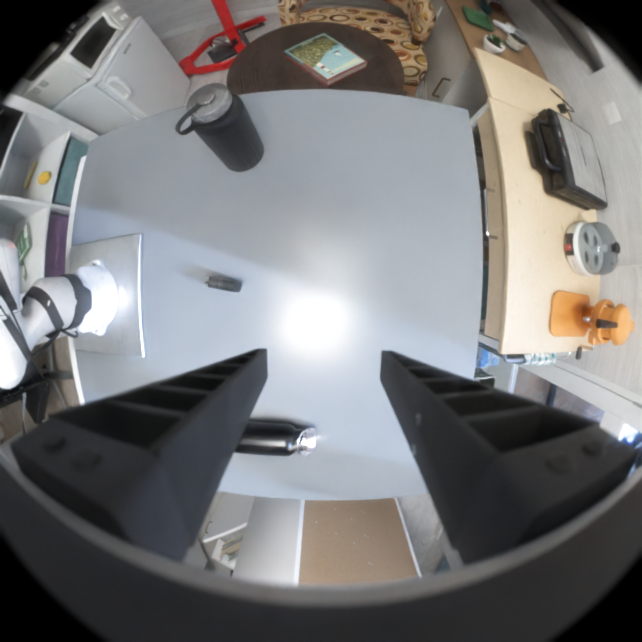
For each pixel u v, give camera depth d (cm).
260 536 90.5
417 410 6.0
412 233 56.0
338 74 75.8
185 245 55.7
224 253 56.1
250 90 79.8
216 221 55.1
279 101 51.3
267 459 62.7
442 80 86.2
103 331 56.0
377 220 55.6
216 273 56.7
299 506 93.1
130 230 54.8
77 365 59.2
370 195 54.9
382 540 108.4
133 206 53.9
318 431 61.7
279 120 52.1
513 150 55.0
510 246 58.8
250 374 7.8
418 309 58.2
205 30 115.0
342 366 59.6
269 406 60.7
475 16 52.3
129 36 47.2
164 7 69.7
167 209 54.4
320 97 51.3
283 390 60.2
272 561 71.1
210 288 57.1
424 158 53.6
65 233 82.8
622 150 36.5
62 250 82.8
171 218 54.7
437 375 7.4
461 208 55.2
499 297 64.9
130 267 54.7
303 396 60.4
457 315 58.4
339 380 60.0
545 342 62.2
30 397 104.1
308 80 79.6
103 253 54.0
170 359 59.1
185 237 55.4
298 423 61.3
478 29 54.6
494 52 55.5
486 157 63.7
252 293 57.3
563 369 87.5
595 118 42.7
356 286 57.4
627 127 28.3
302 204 55.0
